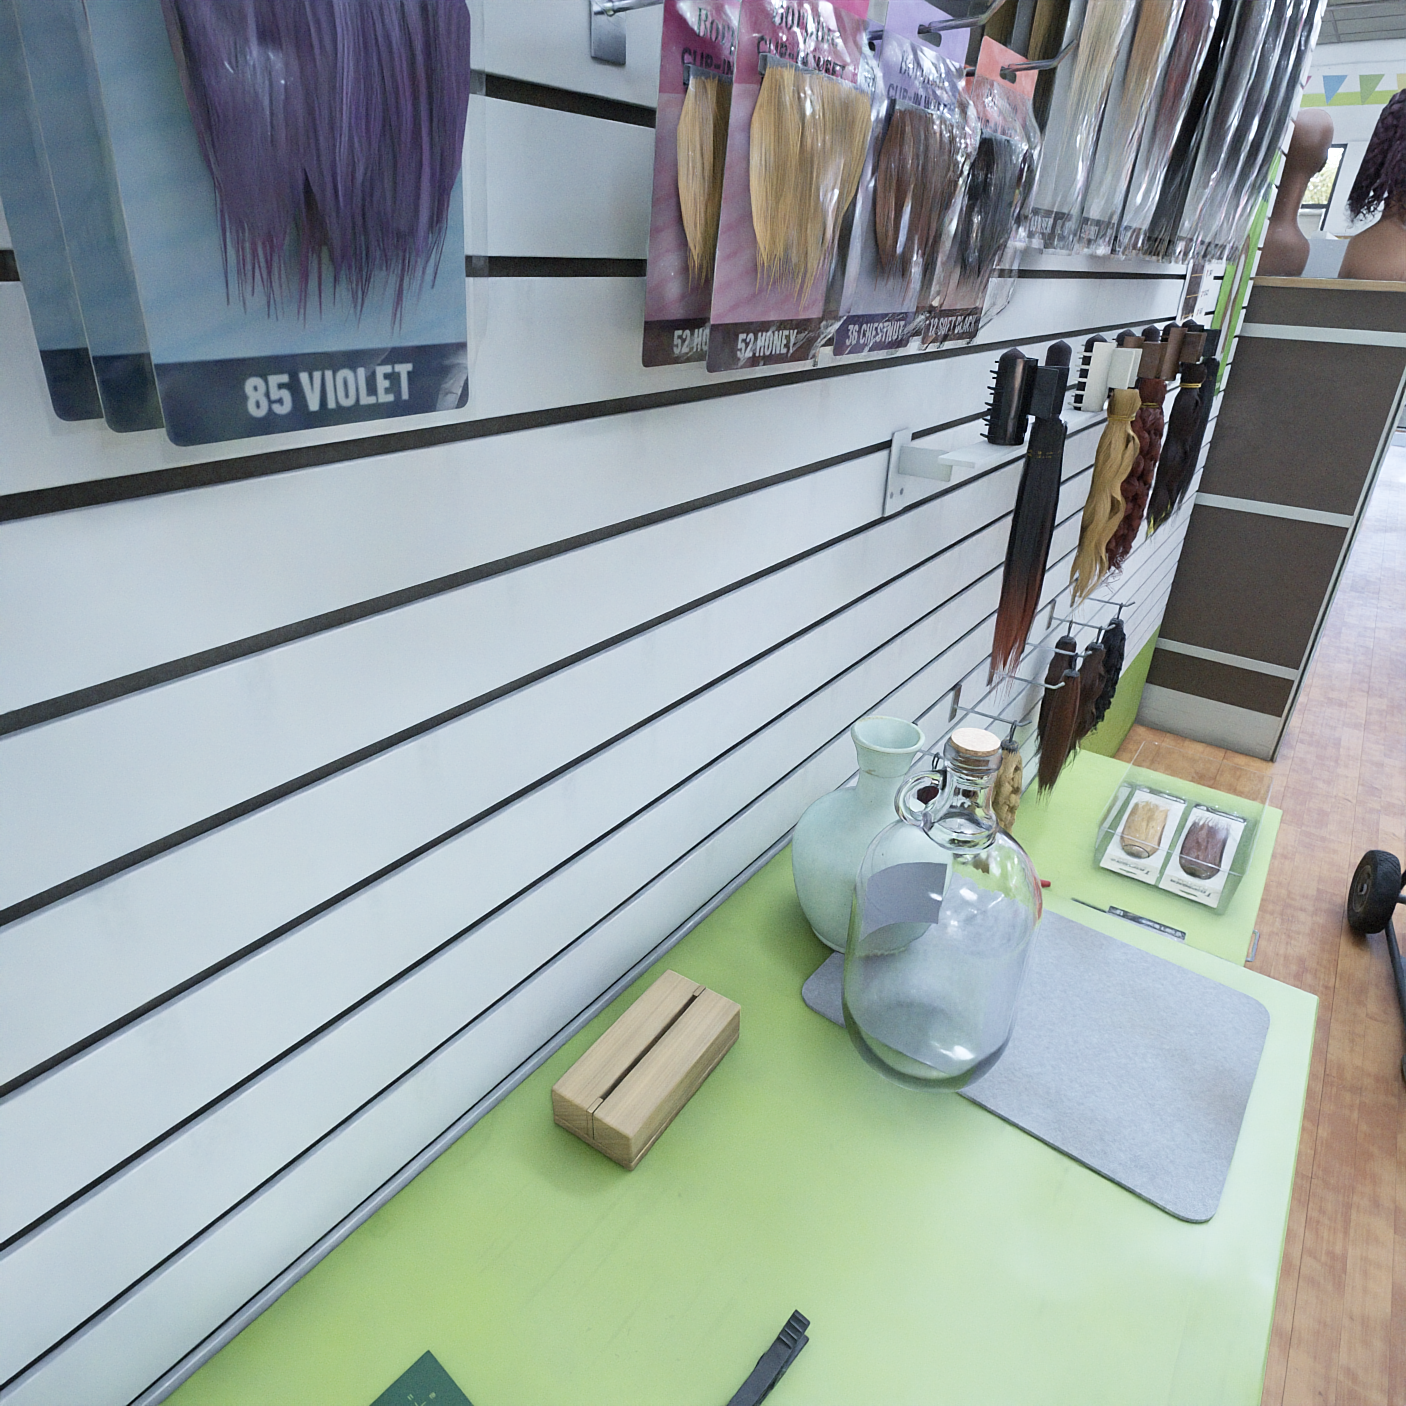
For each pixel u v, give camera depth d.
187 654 0.366
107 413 0.257
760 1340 0.497
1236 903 1.553
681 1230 0.553
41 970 0.353
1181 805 1.822
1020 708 1.627
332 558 0.407
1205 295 1.945
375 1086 0.530
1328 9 7.587
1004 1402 0.471
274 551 0.384
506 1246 0.541
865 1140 0.614
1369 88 8.204
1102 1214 0.568
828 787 0.978
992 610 1.298
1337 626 4.086
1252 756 2.962
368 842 0.473
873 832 0.724
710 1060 0.653
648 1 0.425
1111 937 0.801
